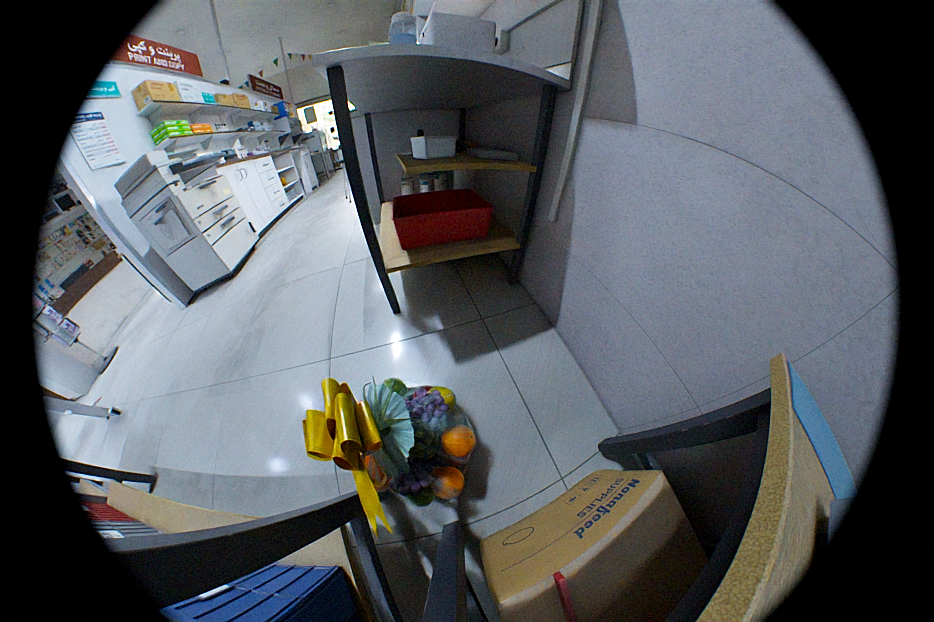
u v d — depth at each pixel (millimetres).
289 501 241
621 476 246
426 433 280
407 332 662
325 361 558
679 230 210
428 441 268
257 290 791
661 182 208
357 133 673
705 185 137
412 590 151
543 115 338
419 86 344
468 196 768
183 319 570
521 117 467
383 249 633
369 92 324
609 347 447
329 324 665
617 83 171
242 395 404
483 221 623
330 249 1050
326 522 120
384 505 300
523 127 484
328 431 142
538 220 613
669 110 126
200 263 624
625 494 185
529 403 506
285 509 221
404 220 533
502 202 796
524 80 275
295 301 740
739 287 126
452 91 414
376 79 246
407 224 548
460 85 353
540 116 348
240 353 514
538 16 163
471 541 253
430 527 274
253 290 791
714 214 140
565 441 422
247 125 1042
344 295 775
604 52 143
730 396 137
